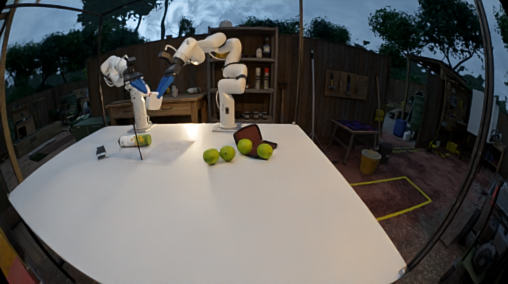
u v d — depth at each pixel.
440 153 2.579
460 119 2.633
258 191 0.555
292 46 2.394
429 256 0.706
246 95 2.656
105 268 0.220
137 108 1.048
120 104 1.922
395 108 6.512
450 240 0.678
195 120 2.114
